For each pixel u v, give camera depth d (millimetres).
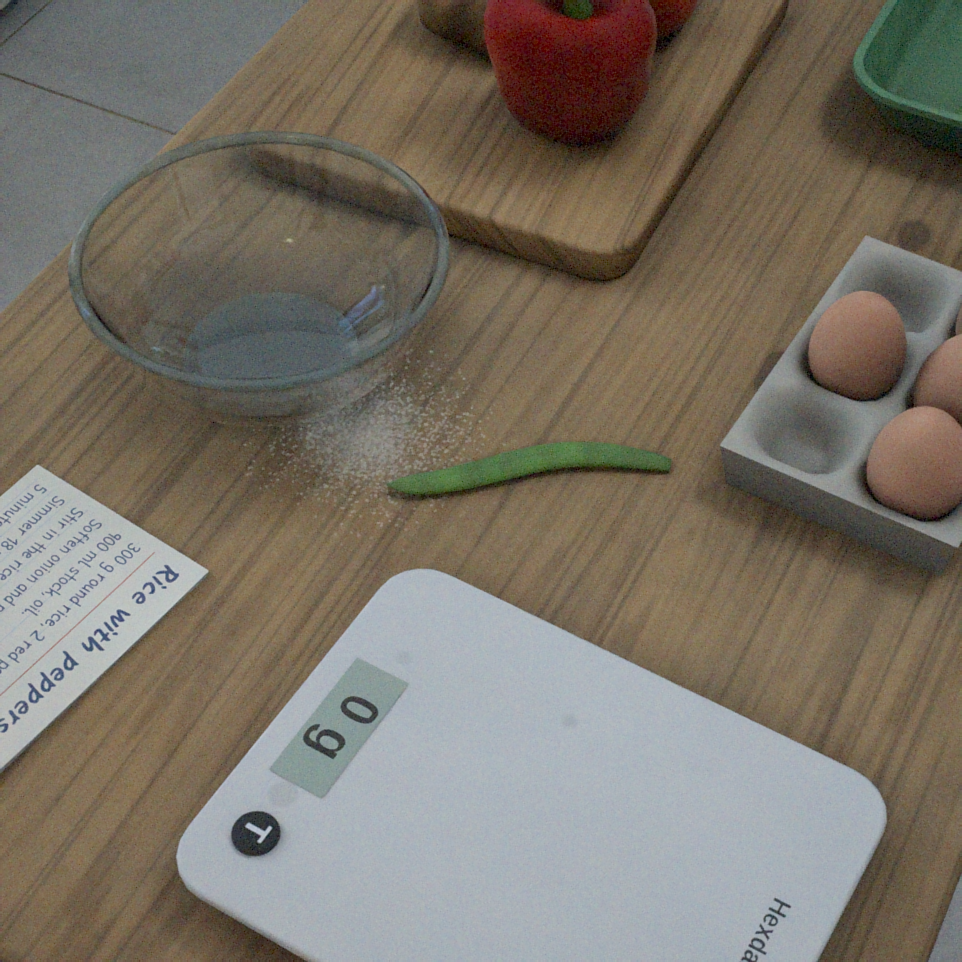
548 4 896
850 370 818
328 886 671
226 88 1011
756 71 1025
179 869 676
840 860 680
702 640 768
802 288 909
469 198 921
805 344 847
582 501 817
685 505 816
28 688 747
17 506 810
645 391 862
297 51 1034
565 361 875
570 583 787
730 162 973
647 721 719
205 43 2484
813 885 673
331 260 920
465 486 817
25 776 722
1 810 712
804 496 799
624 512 813
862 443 809
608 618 775
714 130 982
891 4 1007
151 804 714
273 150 946
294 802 694
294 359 874
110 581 783
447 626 749
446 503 816
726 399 859
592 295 905
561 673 734
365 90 978
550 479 826
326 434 843
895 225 941
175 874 695
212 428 845
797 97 1010
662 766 706
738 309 899
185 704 745
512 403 856
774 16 1029
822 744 735
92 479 824
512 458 825
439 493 820
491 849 682
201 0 2549
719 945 657
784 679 755
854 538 804
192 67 2449
